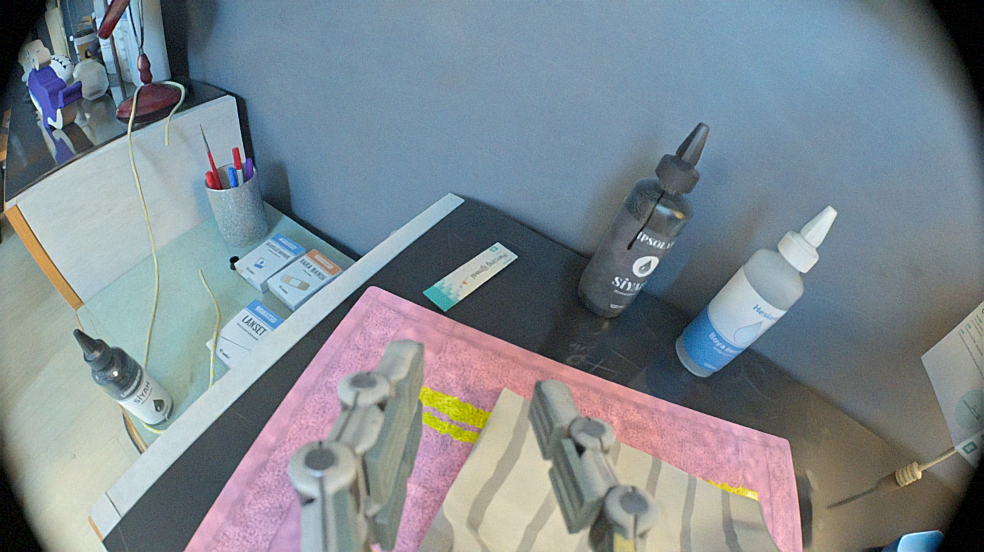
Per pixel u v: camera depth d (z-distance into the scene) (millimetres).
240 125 488
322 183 464
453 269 254
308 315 204
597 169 276
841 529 150
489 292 246
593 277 239
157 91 342
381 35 286
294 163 470
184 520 101
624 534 65
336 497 56
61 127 268
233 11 342
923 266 156
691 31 179
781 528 149
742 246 246
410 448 105
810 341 251
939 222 134
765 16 147
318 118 391
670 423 196
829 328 234
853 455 201
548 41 230
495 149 310
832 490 174
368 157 391
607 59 219
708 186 236
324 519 50
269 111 430
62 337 796
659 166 185
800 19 135
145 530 89
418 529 130
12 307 731
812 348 253
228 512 110
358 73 325
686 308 307
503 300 244
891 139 137
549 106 263
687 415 202
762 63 166
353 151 397
